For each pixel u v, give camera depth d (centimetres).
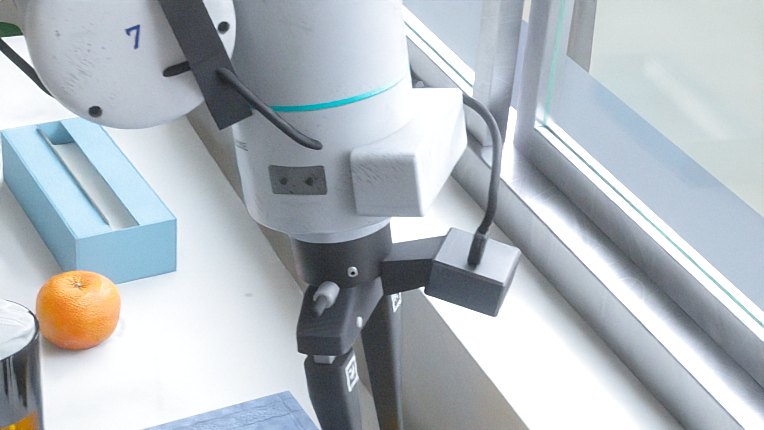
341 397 79.5
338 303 79.2
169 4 68.5
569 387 91.8
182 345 110.0
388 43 73.7
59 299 106.1
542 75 106.3
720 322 89.9
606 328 96.0
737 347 88.6
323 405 80.2
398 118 75.6
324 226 75.8
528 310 98.9
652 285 95.9
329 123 73.4
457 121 79.7
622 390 91.9
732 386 86.9
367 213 74.8
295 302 116.0
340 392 79.4
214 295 116.0
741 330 88.0
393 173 73.2
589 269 97.1
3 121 138.7
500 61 107.7
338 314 78.8
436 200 111.0
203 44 69.3
